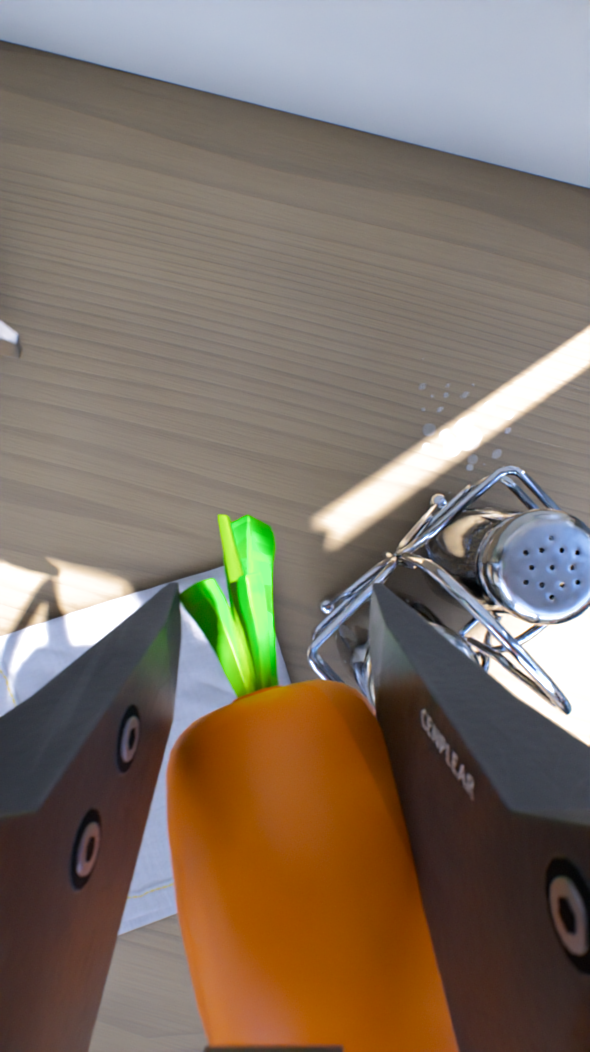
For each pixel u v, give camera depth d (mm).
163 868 342
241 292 351
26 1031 72
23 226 353
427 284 349
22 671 343
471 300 349
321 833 101
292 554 348
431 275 349
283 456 349
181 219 352
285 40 299
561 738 82
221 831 104
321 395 349
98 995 92
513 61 278
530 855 67
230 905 100
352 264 350
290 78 323
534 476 347
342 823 102
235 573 130
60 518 350
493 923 77
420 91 309
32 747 80
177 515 349
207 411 350
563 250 349
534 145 325
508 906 73
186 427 350
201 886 105
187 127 353
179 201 352
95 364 351
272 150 352
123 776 95
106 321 352
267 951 97
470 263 349
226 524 133
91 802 85
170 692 115
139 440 350
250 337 350
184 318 351
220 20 298
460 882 86
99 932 91
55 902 76
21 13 328
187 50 323
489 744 81
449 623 346
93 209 353
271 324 350
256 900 99
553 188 349
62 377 351
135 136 353
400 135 344
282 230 351
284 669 340
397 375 349
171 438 350
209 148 352
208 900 103
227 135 352
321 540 348
